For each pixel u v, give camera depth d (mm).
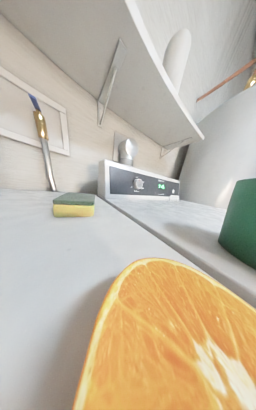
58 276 68
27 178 376
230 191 641
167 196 638
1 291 61
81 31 278
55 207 147
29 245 93
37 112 325
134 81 343
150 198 528
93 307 55
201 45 720
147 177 499
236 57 1008
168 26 556
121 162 523
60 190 442
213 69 869
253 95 564
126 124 543
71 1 250
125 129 547
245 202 113
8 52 313
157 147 742
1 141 329
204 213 355
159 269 50
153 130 577
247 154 590
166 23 547
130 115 486
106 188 357
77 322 50
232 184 631
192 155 776
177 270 51
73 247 95
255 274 102
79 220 153
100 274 72
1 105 316
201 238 154
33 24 296
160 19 526
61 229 122
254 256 106
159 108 425
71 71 359
